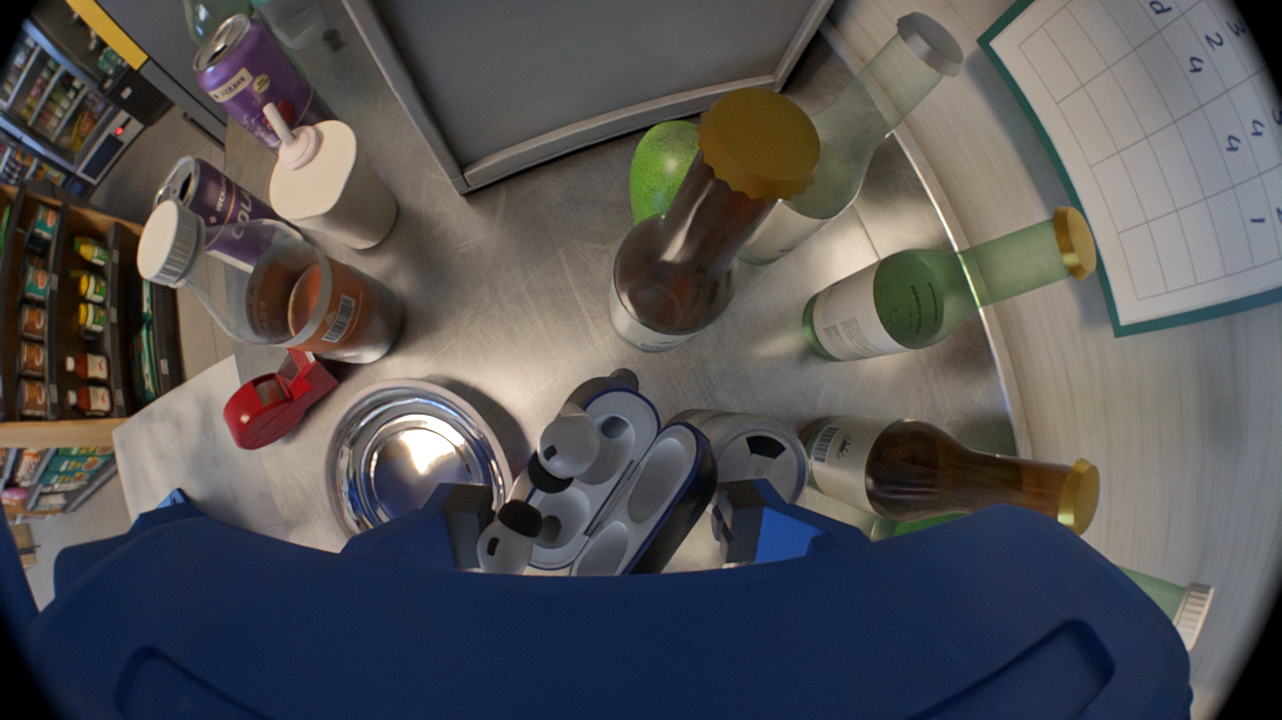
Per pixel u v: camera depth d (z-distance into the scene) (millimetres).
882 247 329
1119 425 156
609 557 118
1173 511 99
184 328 1025
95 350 616
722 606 54
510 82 220
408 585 53
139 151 1052
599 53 226
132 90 759
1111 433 164
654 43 234
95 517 784
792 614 51
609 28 207
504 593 55
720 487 108
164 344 903
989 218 234
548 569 117
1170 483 106
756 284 325
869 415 321
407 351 294
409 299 299
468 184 297
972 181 235
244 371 275
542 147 293
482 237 310
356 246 289
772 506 97
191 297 1042
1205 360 78
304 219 211
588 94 264
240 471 305
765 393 315
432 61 174
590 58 228
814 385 320
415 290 300
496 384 298
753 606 53
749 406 313
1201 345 80
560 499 123
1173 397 106
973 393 277
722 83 309
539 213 316
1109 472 166
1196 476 81
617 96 280
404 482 270
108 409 585
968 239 262
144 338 819
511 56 199
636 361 309
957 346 281
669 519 100
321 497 271
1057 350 207
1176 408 104
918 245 286
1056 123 133
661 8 203
